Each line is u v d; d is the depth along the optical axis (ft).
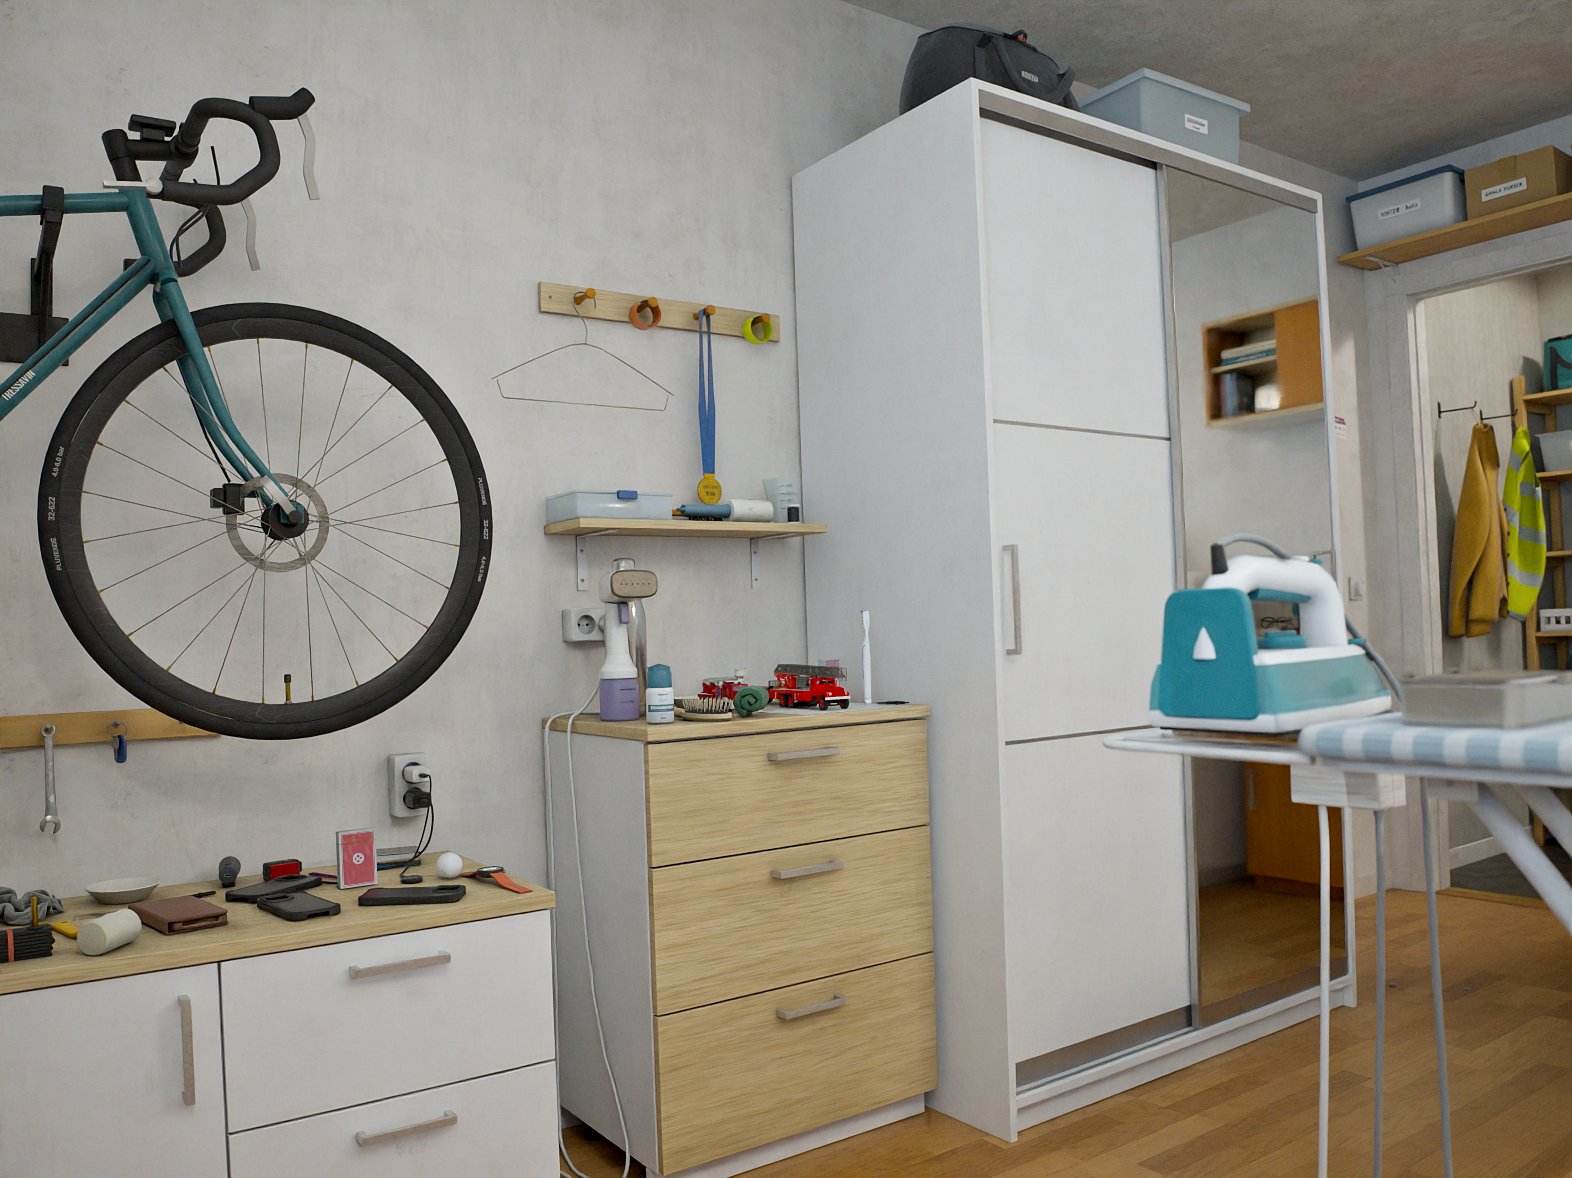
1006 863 7.444
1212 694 3.006
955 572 7.740
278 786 6.942
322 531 6.472
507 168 7.902
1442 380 14.916
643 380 8.426
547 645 7.940
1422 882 13.437
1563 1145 6.897
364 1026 5.572
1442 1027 3.471
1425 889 13.408
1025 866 7.702
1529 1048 8.484
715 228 8.815
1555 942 11.134
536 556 7.920
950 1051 7.826
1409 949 11.187
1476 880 13.862
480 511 6.801
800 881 7.234
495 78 7.874
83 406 5.656
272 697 6.944
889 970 7.596
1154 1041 8.351
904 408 8.125
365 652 7.261
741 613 8.814
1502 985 9.957
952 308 7.726
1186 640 3.068
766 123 9.114
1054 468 7.998
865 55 9.704
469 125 7.761
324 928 5.472
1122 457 8.398
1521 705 2.454
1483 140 12.711
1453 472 14.975
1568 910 2.615
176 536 6.681
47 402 6.333
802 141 9.303
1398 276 13.572
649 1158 6.745
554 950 7.600
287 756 6.978
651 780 6.690
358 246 7.325
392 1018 5.649
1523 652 15.910
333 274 7.233
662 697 6.925
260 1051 5.305
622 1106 7.007
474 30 7.801
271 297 7.021
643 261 8.462
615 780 7.005
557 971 7.601
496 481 7.782
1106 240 8.401
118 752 6.337
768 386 9.029
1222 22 10.066
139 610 6.558
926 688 7.982
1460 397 15.171
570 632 7.894
